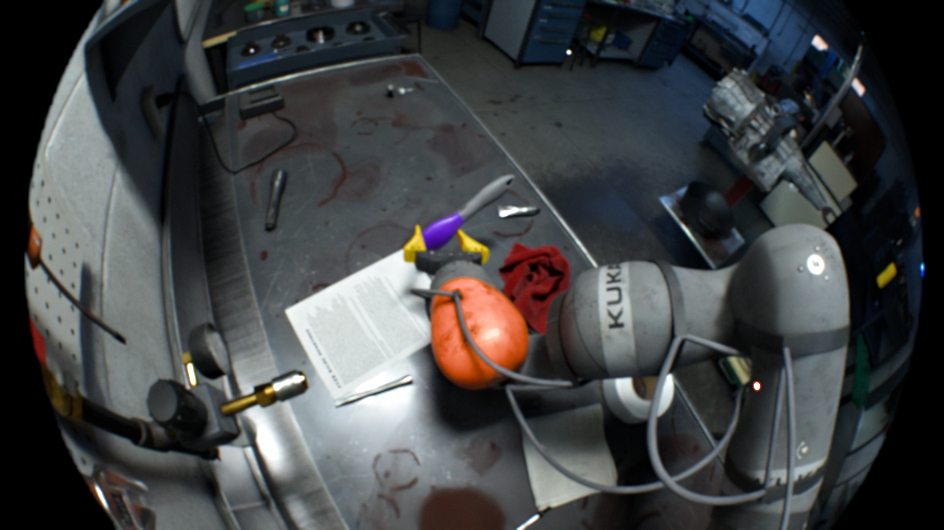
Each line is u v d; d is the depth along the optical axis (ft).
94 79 0.781
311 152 2.950
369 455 1.807
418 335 2.277
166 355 1.328
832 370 0.619
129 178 1.335
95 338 0.727
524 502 1.815
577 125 9.313
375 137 3.204
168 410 0.602
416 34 10.703
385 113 3.432
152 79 1.759
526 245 2.864
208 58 4.580
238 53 4.125
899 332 5.250
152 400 0.597
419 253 1.985
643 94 11.903
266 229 2.443
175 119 2.234
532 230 2.963
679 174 9.310
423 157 3.174
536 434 2.016
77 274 0.631
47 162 0.436
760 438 0.761
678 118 11.592
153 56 1.739
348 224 2.624
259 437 1.842
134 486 0.395
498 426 2.057
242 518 1.133
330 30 4.609
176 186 2.042
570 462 1.980
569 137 8.875
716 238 6.300
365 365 2.094
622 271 1.209
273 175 2.576
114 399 0.723
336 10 4.959
